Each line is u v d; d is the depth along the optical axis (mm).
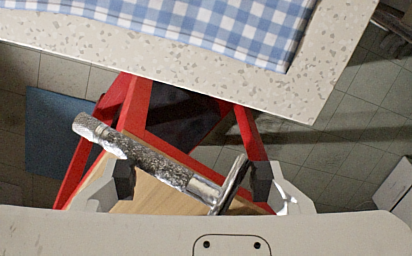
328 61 337
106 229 125
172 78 337
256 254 118
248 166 174
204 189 176
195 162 556
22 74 1136
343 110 1324
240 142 1376
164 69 331
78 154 876
